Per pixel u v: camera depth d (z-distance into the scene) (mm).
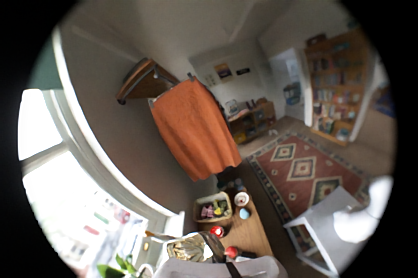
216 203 519
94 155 184
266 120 1984
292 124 1718
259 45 1357
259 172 1331
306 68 690
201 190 890
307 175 689
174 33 657
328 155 568
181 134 504
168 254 82
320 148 754
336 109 473
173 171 626
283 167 1095
